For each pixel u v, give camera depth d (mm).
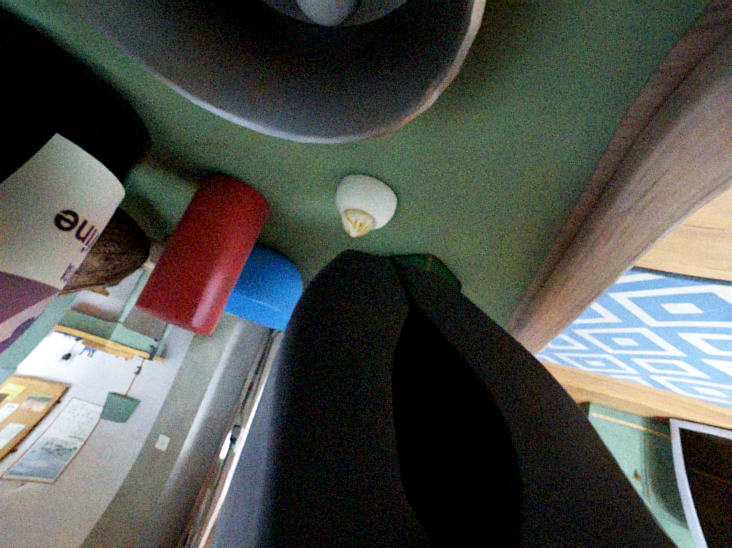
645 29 85
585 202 139
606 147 113
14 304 144
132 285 3094
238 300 345
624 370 2056
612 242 125
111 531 2381
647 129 98
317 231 236
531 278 206
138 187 260
